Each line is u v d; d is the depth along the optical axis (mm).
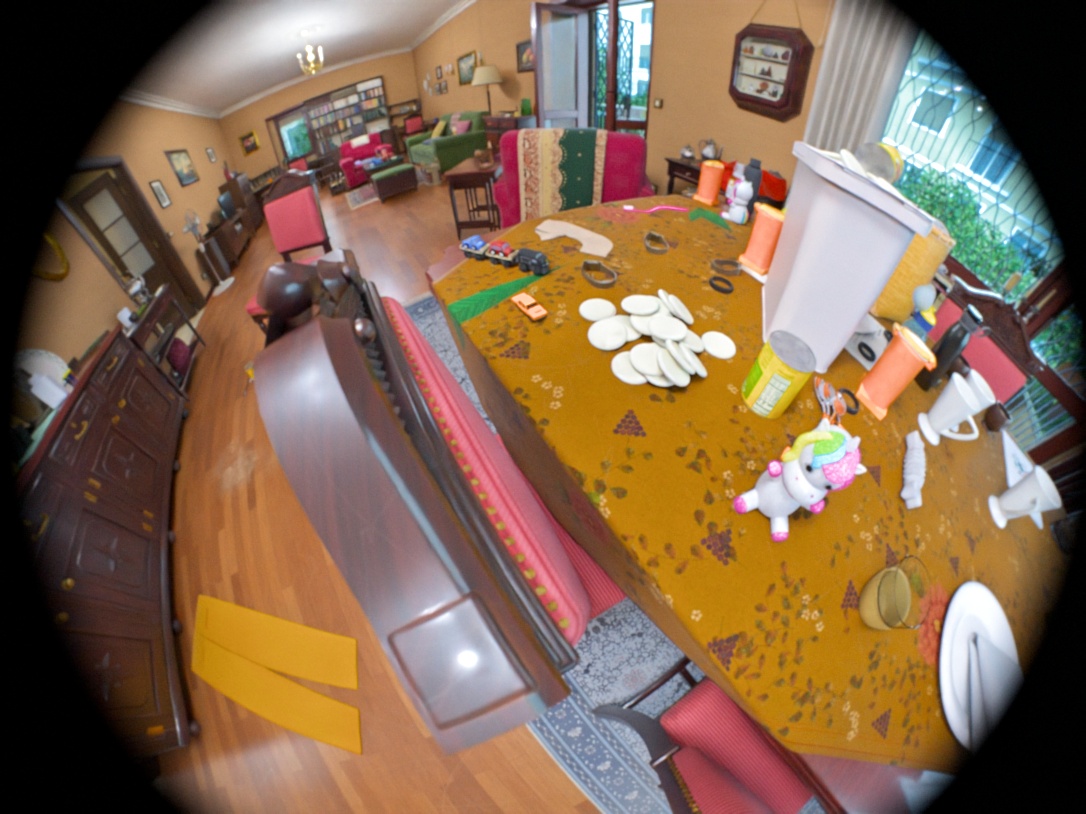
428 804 522
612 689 797
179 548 940
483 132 3491
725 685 256
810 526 323
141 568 625
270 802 374
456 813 511
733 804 140
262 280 126
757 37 743
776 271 498
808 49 622
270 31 1091
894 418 407
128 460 758
